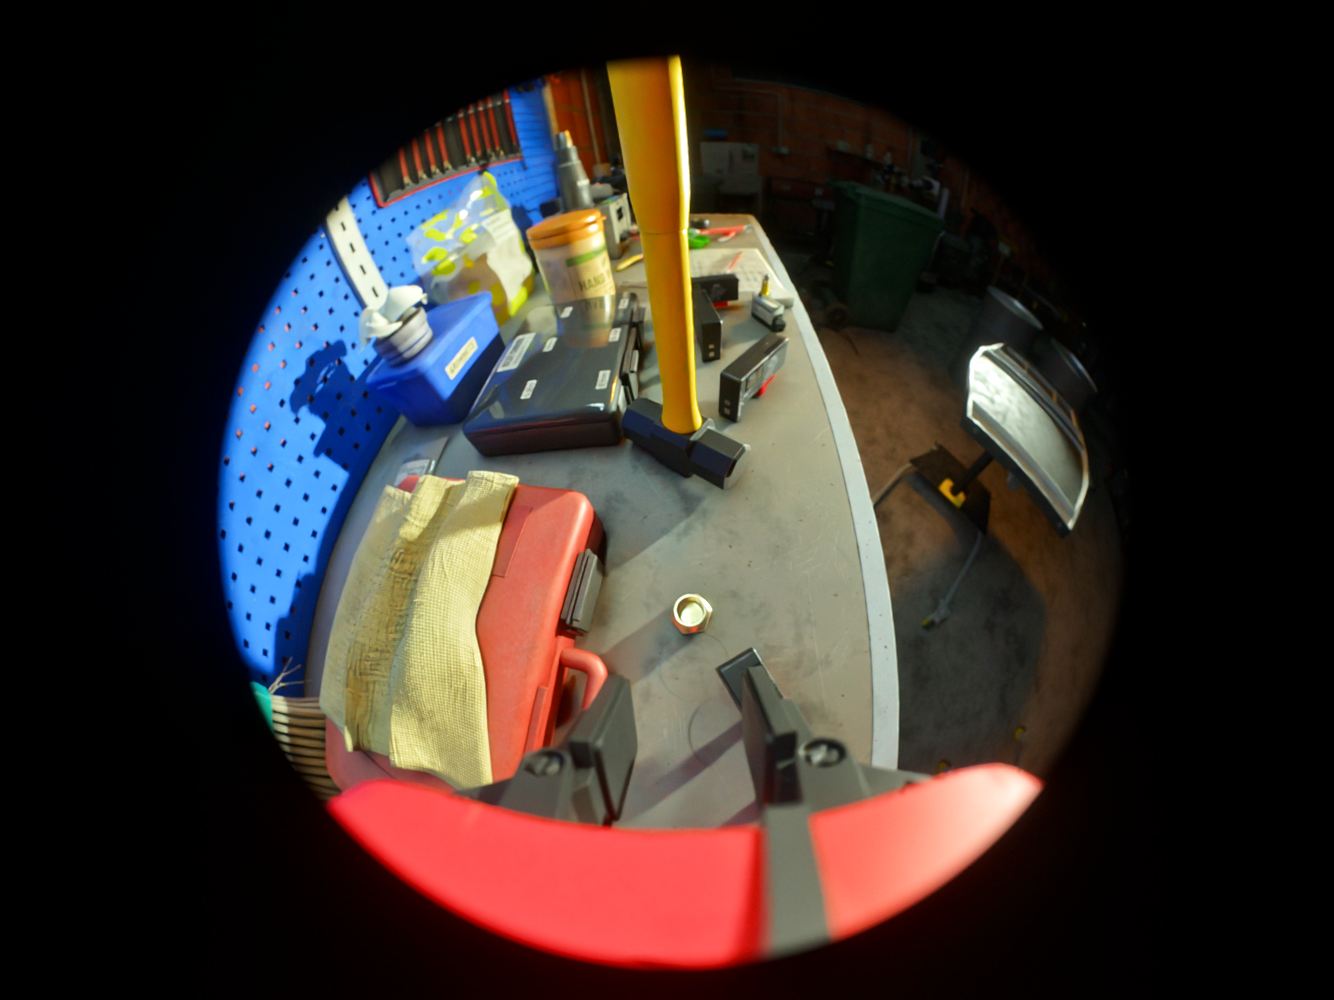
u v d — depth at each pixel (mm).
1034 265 1767
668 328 185
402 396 331
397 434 402
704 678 223
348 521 328
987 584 1019
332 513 303
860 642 224
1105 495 1080
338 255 186
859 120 1295
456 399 363
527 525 229
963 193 1560
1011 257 1850
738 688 167
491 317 391
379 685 164
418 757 134
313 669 220
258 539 168
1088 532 998
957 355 1568
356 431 336
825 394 358
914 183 1435
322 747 149
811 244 3029
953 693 843
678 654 234
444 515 232
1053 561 989
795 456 315
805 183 2022
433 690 152
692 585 259
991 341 1213
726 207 2827
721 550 272
